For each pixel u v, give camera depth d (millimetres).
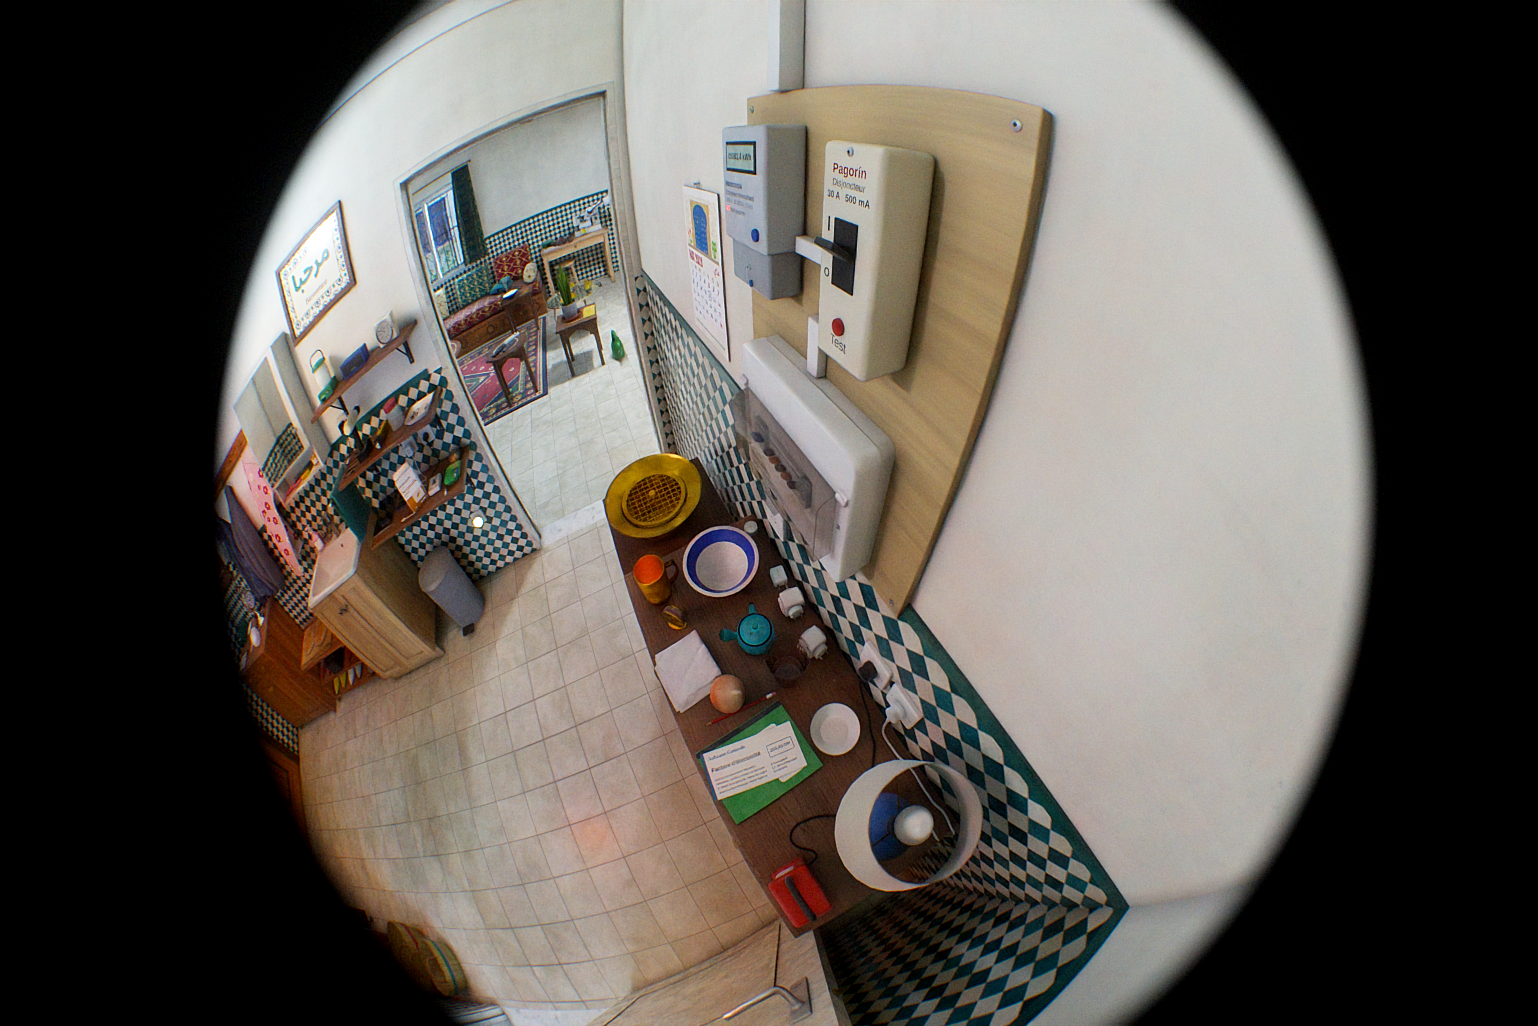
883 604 649
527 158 3267
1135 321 178
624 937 878
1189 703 182
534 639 1718
